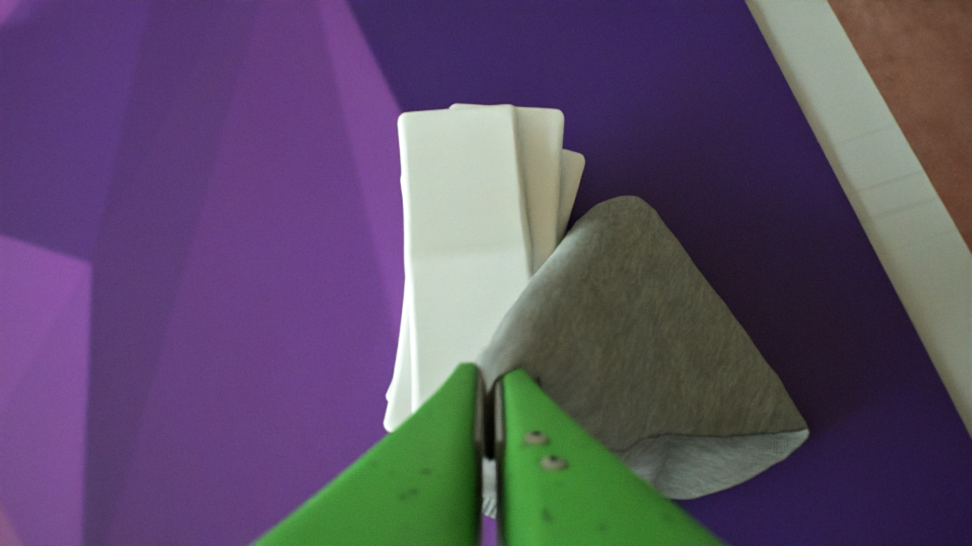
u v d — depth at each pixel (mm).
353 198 274
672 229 257
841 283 244
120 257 276
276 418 249
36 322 270
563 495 86
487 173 220
